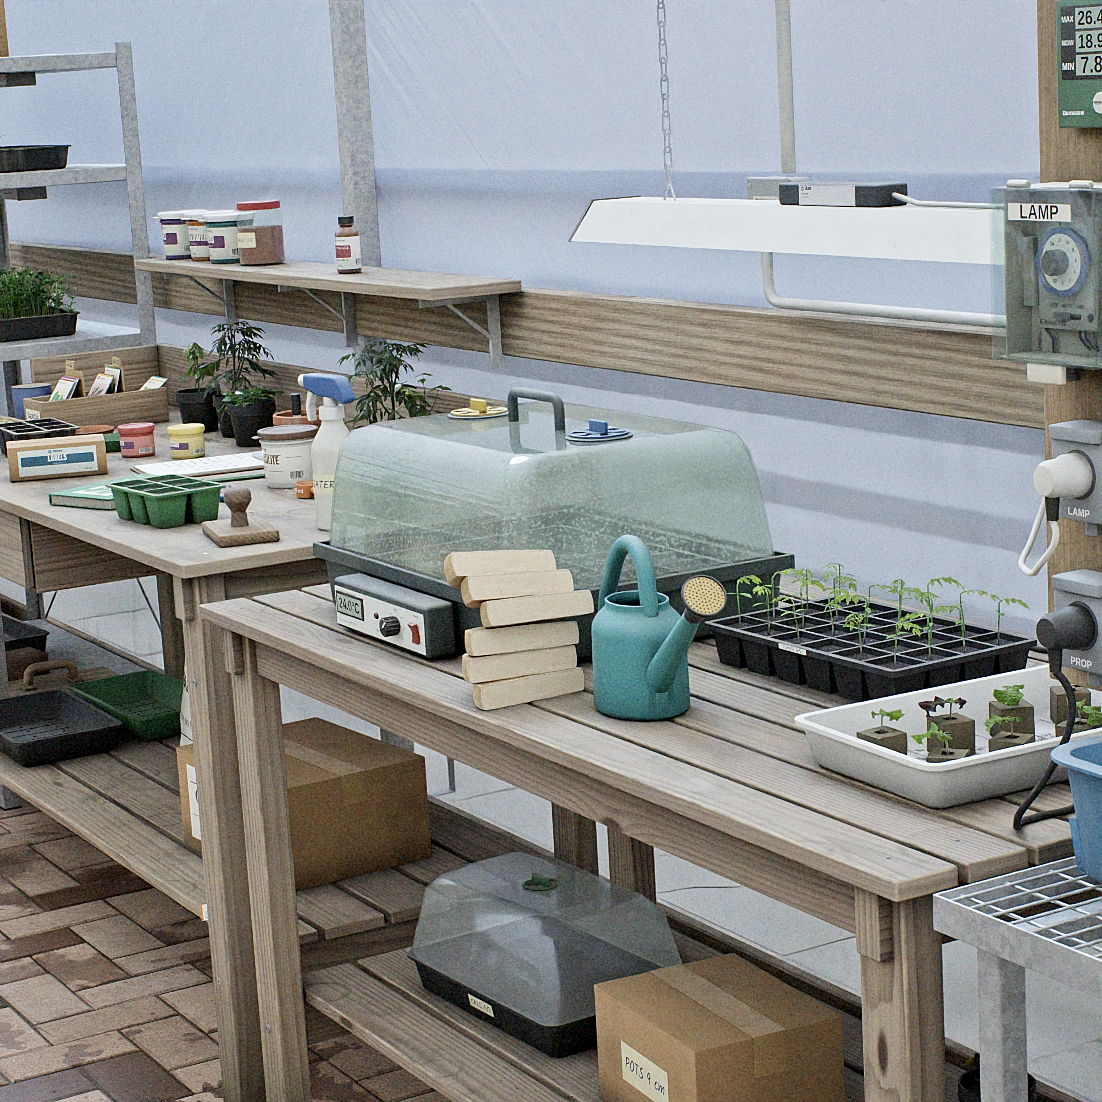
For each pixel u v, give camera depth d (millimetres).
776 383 3497
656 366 3761
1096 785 2081
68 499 4072
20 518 4197
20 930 4605
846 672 2759
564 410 3174
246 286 5056
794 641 2872
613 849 3837
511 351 4142
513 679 2826
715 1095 2877
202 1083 3846
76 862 4997
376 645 3180
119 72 5296
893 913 2206
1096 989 1942
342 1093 3779
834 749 2467
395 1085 3793
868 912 2212
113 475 4382
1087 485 2144
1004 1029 2096
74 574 4253
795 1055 2917
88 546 4259
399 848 4013
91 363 5267
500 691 2815
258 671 3428
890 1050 2240
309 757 4051
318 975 3597
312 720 4288
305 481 4040
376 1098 3758
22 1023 4139
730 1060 2879
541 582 2852
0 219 6202
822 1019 2931
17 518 4201
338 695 3207
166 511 3805
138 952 4458
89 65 5264
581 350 3946
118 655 6166
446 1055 3276
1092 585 2156
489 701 2808
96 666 5815
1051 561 2263
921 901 2203
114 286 5709
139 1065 3931
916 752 2533
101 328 5547
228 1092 3736
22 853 5075
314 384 3704
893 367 3263
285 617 3365
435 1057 3271
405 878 3949
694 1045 2875
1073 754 2130
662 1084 2943
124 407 5010
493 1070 3218
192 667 3613
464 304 4261
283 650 3242
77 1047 4018
